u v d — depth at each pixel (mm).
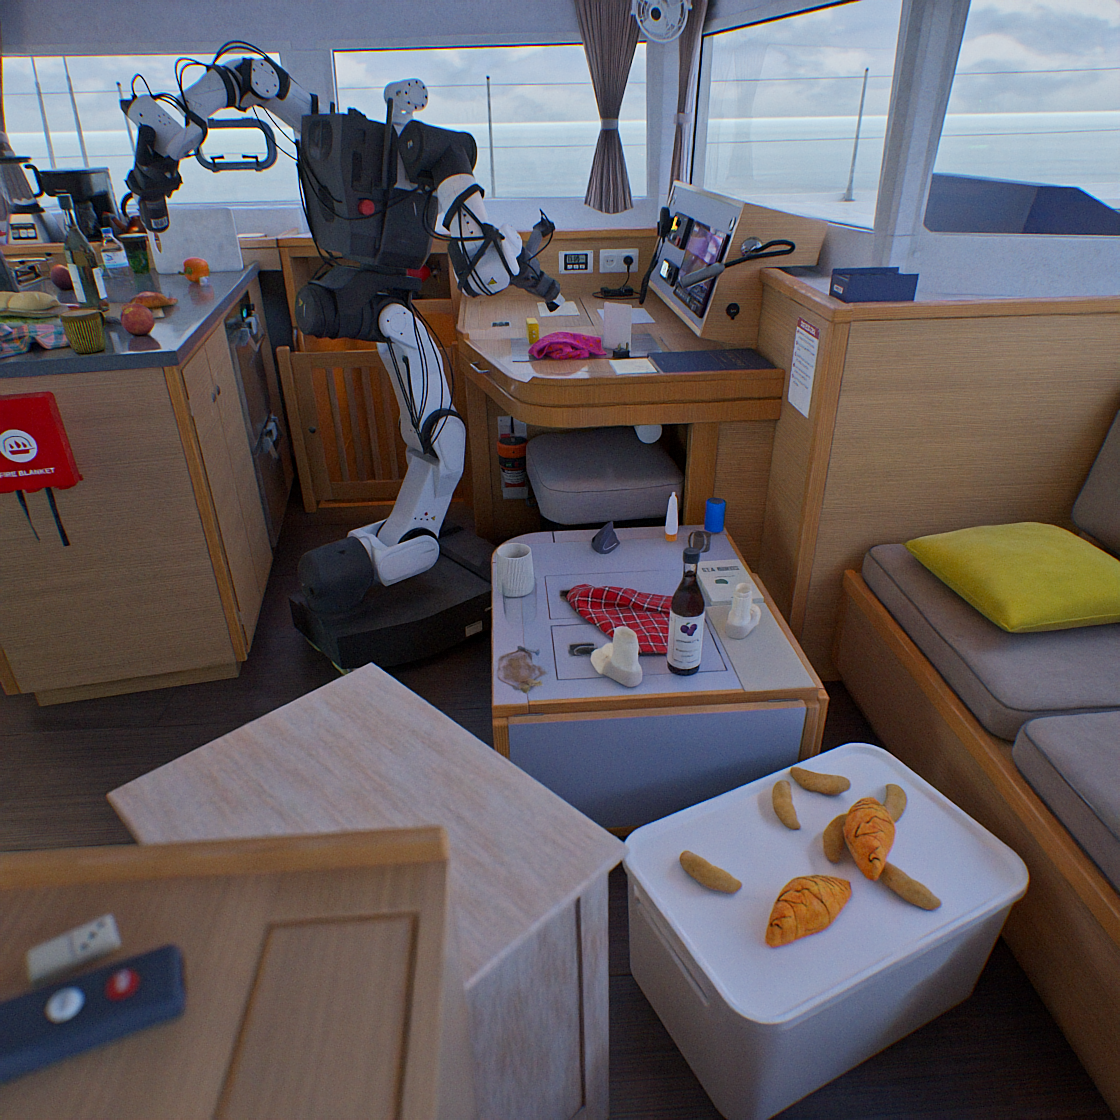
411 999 477
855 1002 1196
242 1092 433
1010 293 1946
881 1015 1274
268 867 558
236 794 1068
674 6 2662
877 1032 1304
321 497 3268
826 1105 1284
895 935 1228
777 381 2101
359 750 1139
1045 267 1898
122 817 1040
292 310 3144
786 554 2154
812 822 1428
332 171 1821
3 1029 445
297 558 2944
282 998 480
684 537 2173
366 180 1838
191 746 2057
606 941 1076
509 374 2172
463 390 3087
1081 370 1862
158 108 1726
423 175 1797
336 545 2236
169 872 554
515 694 1588
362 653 2227
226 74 1809
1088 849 1260
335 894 543
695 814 1440
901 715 1814
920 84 1799
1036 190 2019
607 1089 1234
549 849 978
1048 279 1907
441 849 562
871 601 1933
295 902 538
